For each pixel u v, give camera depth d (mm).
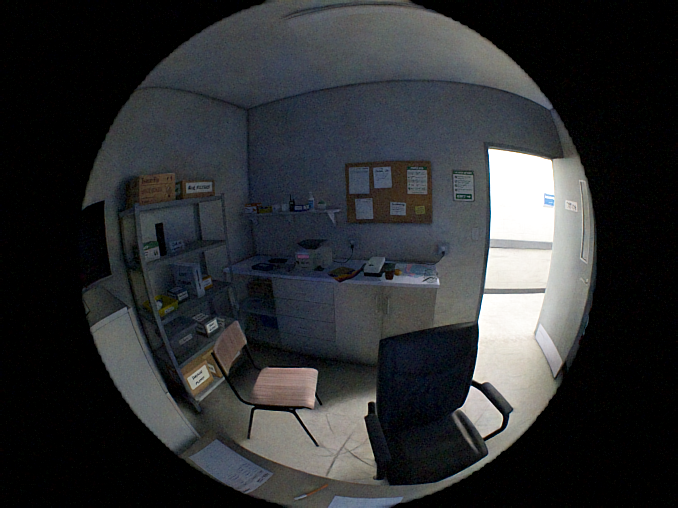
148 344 1421
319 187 2477
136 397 403
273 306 2482
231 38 952
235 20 697
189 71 1207
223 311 2388
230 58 1253
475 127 1839
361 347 2064
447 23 736
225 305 2422
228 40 966
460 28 731
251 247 2864
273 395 1284
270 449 1197
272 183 2635
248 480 436
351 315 2019
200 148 1942
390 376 933
